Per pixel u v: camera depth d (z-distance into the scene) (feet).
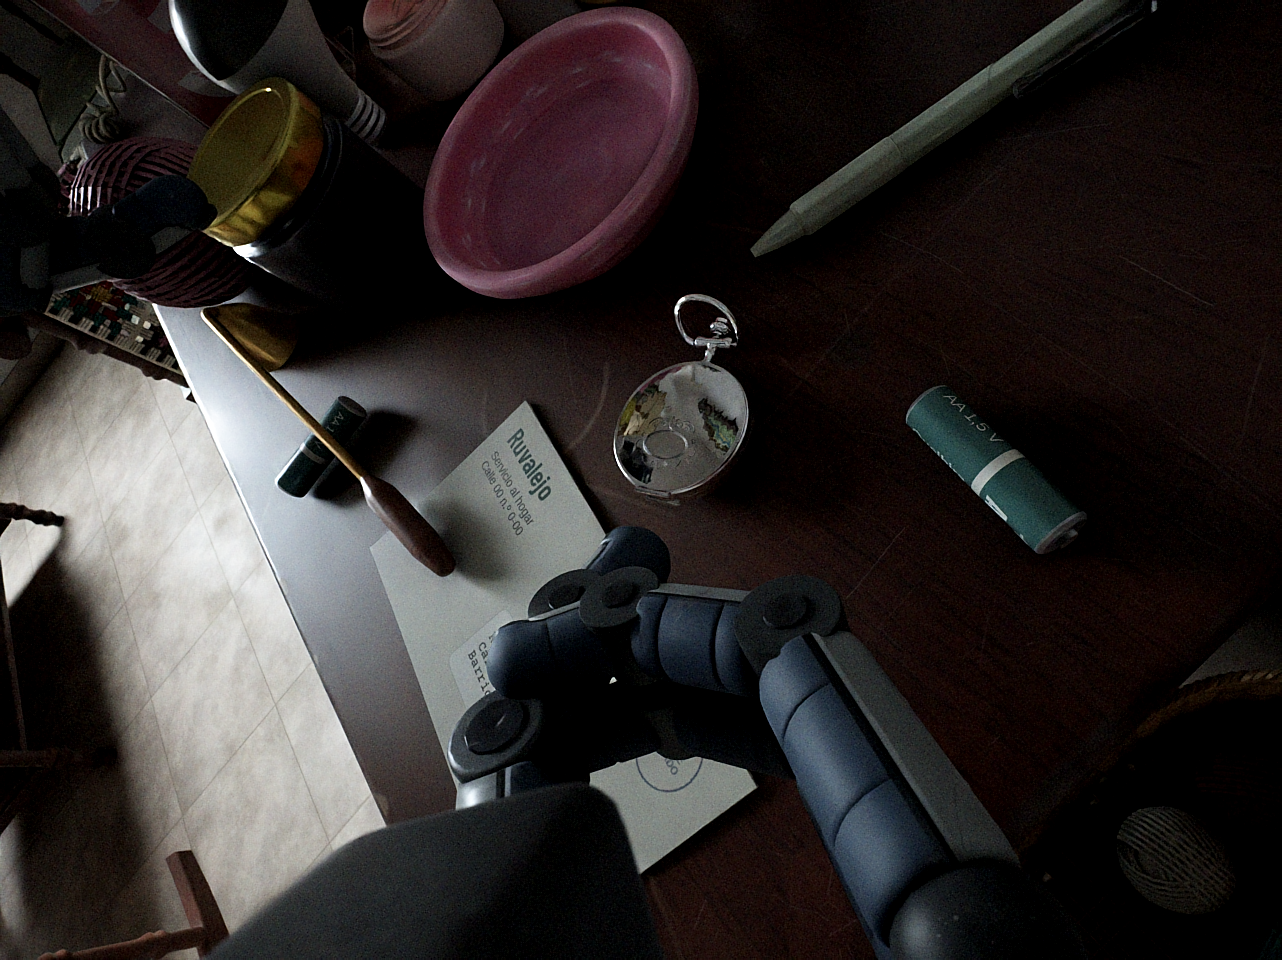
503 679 0.449
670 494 0.735
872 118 0.811
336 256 1.008
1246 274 0.589
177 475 6.071
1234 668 2.419
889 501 0.673
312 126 0.934
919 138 0.734
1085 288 0.646
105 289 3.417
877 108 0.812
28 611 6.616
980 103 0.718
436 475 0.978
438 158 1.023
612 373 0.882
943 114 0.724
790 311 0.787
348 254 1.014
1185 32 0.672
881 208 0.771
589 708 0.473
